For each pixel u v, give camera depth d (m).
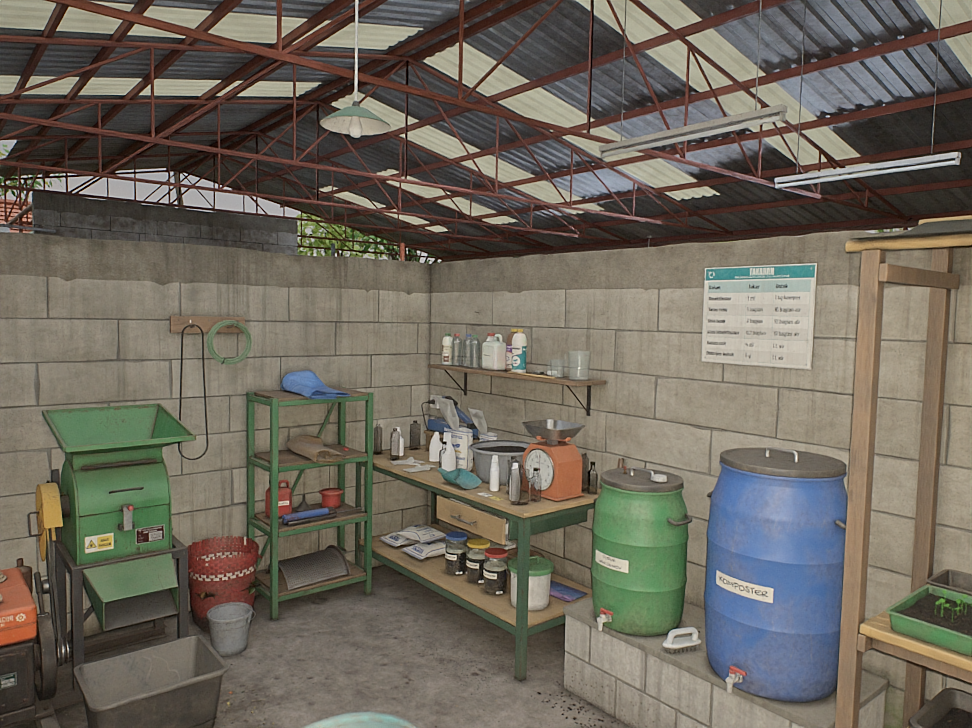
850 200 10.000
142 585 2.966
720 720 2.575
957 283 2.359
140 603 3.023
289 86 8.871
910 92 6.930
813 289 2.765
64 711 2.933
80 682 2.694
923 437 2.425
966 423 2.381
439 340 4.737
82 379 3.511
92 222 9.774
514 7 6.592
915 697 2.466
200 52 6.997
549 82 7.849
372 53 7.836
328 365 4.360
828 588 2.371
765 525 2.387
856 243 2.065
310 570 4.028
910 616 2.041
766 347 2.923
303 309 4.232
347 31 6.958
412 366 4.757
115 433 3.355
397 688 3.167
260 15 6.102
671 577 2.878
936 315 2.384
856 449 2.070
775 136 8.403
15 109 8.177
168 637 3.611
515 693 3.146
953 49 6.128
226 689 3.129
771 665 2.400
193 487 3.890
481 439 4.126
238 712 2.952
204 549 3.951
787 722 2.376
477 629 3.777
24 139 9.272
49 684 2.734
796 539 2.352
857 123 7.786
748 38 6.499
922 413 2.425
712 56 6.950
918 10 5.699
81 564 3.001
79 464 3.066
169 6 5.605
